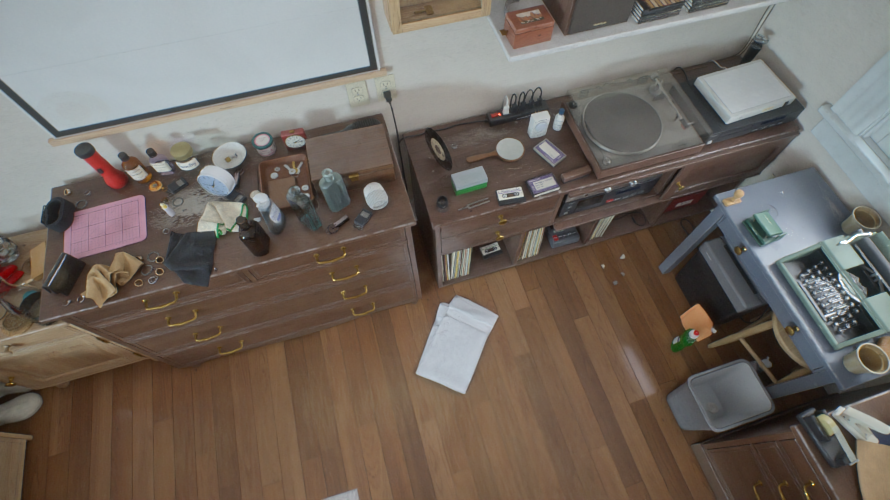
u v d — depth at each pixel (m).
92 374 2.125
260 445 1.999
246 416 2.052
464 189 1.716
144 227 1.498
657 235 2.485
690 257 2.428
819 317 1.569
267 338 2.051
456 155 1.820
